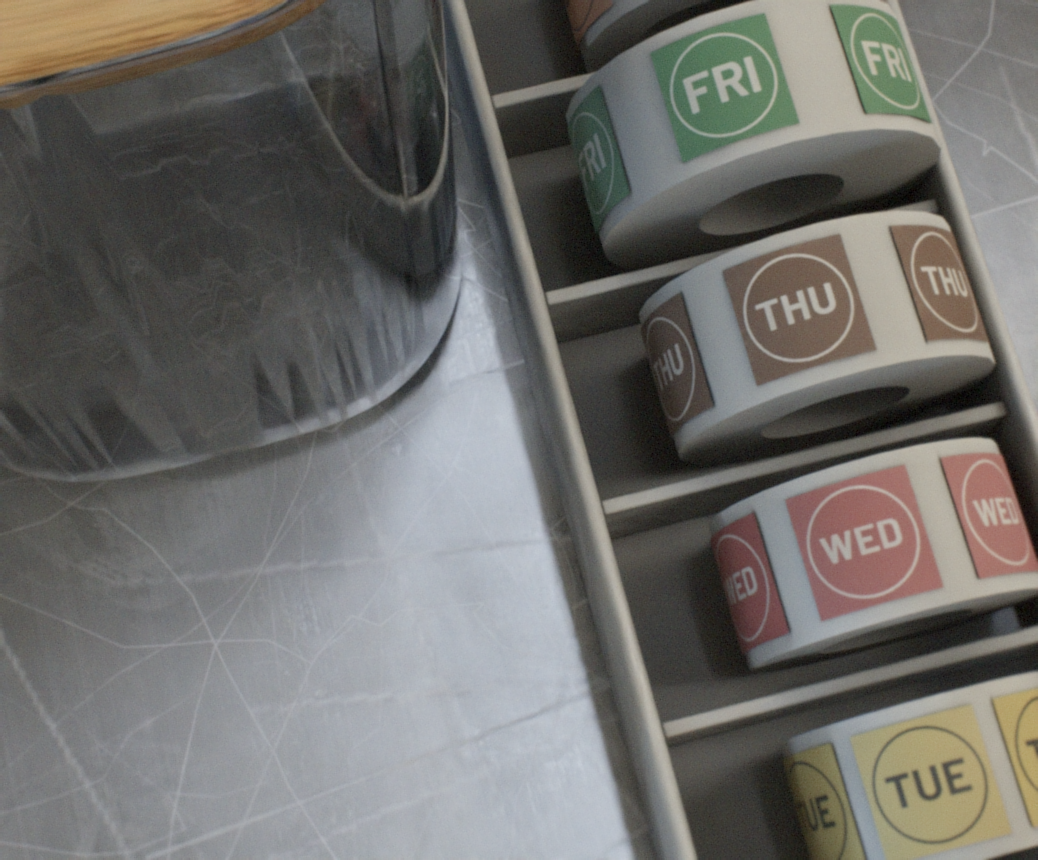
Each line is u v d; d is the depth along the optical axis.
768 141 0.308
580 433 0.323
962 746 0.296
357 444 0.356
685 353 0.317
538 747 0.341
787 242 0.309
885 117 0.314
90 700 0.343
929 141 0.325
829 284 0.306
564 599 0.348
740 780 0.336
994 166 0.372
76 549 0.350
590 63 0.354
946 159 0.336
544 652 0.346
